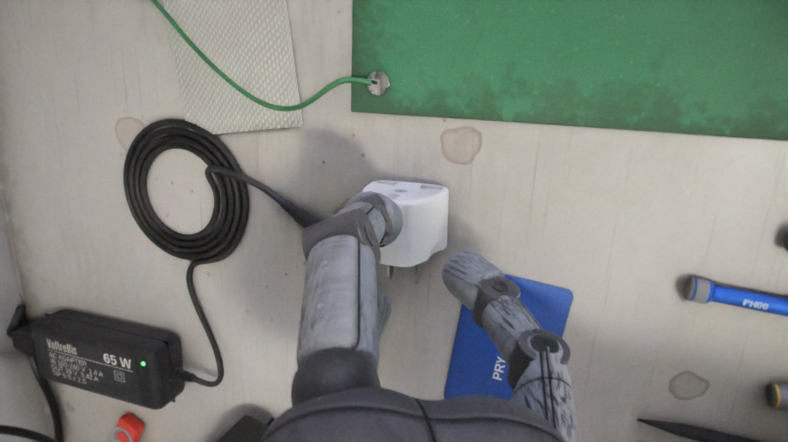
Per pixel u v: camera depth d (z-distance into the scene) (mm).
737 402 244
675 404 254
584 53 222
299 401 104
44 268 366
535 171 244
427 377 293
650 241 237
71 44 305
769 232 220
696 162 222
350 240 138
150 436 380
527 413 100
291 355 318
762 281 227
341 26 253
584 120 229
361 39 250
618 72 220
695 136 219
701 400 249
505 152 246
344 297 120
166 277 332
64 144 328
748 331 234
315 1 253
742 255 226
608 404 264
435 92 246
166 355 328
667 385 252
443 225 247
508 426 95
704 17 205
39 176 342
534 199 247
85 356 334
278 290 308
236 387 340
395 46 246
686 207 228
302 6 256
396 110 254
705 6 204
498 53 232
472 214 259
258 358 327
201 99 285
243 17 265
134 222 328
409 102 251
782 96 204
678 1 206
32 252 365
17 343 363
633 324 249
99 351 328
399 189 245
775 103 205
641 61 216
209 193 304
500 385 279
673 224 232
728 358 240
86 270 353
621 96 222
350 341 111
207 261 313
